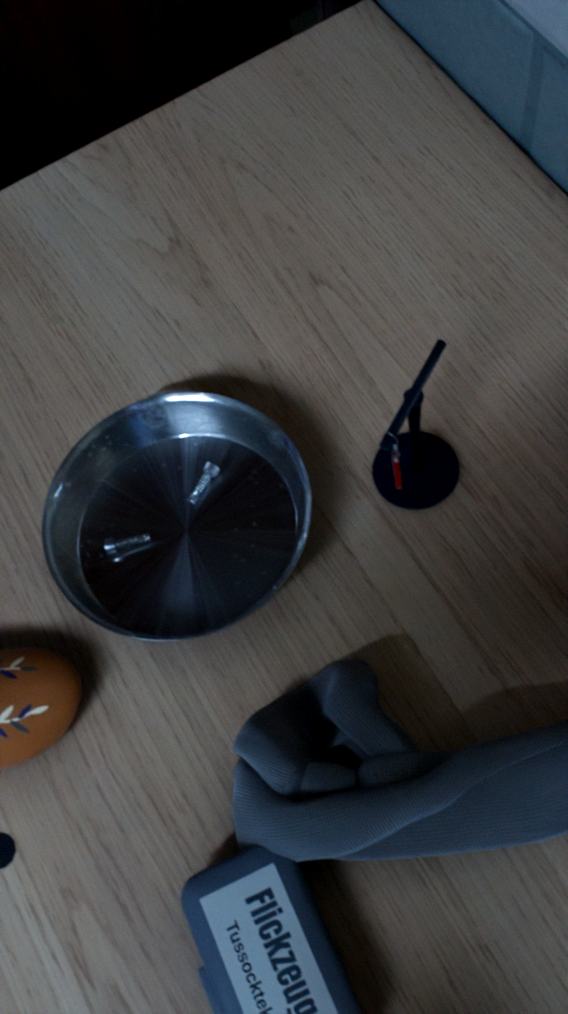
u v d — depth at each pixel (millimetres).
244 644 573
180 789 543
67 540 589
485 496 592
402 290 661
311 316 661
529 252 661
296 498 586
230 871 496
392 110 727
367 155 712
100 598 583
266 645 571
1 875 536
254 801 503
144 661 576
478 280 656
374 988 491
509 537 580
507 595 565
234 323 666
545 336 632
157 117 753
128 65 795
